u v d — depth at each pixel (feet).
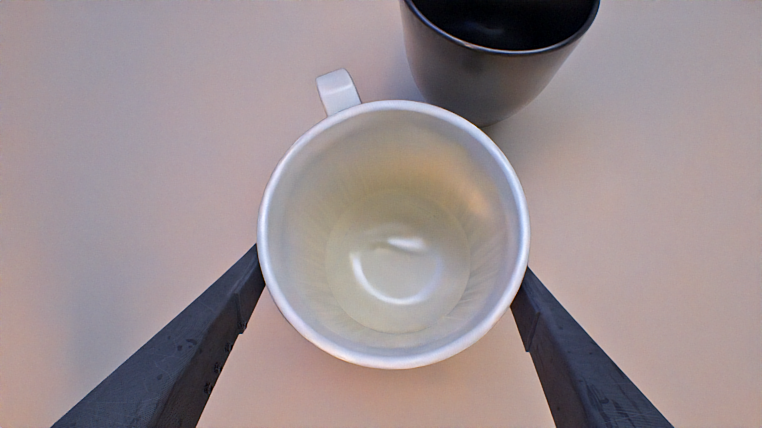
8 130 0.867
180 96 0.844
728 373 0.639
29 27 0.950
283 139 0.802
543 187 0.747
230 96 0.835
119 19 0.918
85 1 0.949
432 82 0.590
